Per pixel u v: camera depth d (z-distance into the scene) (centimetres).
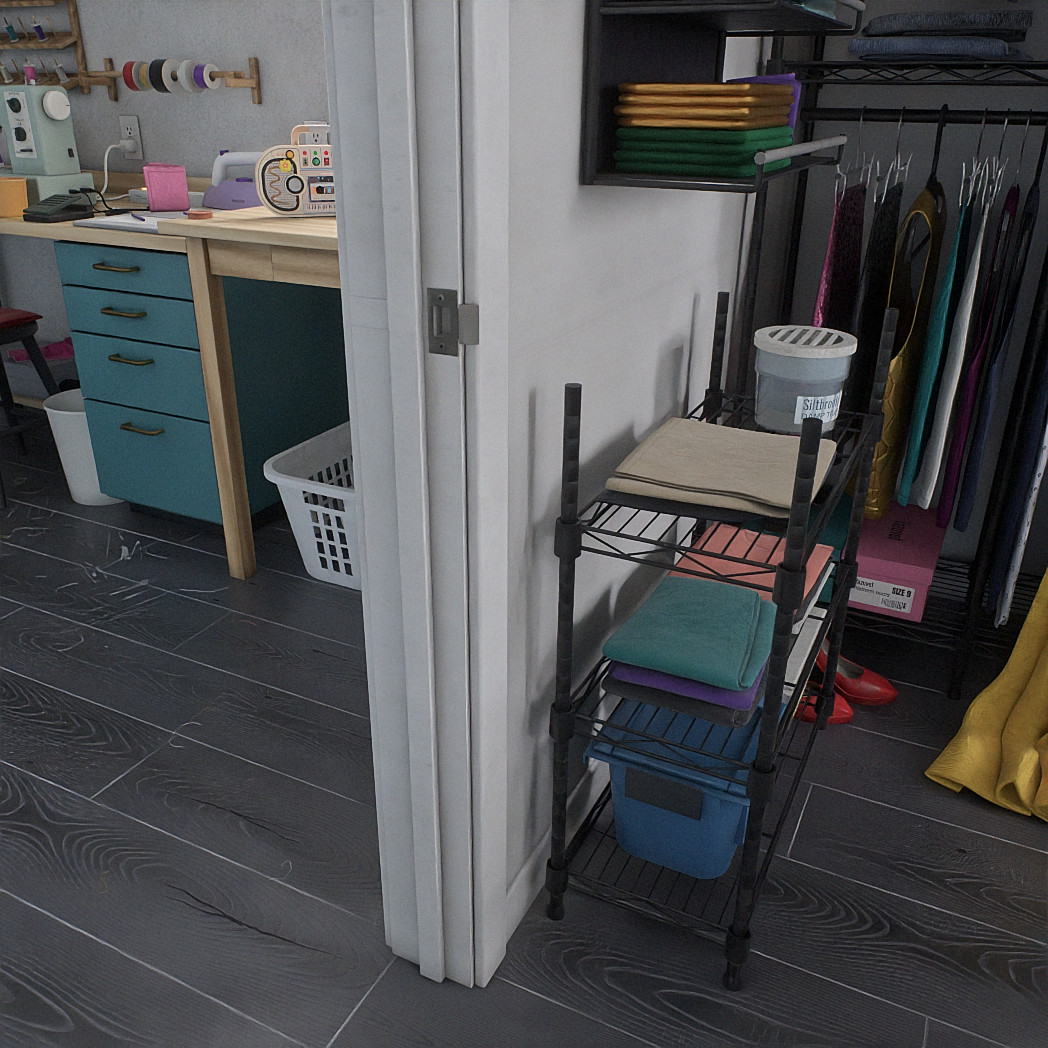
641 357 133.3
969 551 211.4
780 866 141.5
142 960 125.2
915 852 144.4
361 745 166.5
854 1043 115.3
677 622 123.1
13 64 284.1
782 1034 116.3
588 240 108.7
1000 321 160.6
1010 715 164.5
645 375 136.4
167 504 238.4
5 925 130.2
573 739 139.3
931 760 164.3
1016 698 165.8
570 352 110.4
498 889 119.0
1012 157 180.7
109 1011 118.3
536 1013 118.6
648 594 160.3
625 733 127.3
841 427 147.9
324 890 136.4
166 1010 118.5
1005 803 152.5
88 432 250.1
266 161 188.5
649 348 135.6
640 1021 117.7
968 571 205.7
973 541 210.2
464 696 103.2
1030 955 127.3
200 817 149.8
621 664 119.3
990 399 154.3
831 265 162.3
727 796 116.1
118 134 276.0
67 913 132.2
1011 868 141.6
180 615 206.7
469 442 91.3
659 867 141.1
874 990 122.1
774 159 97.4
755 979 123.4
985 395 155.5
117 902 134.0
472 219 82.5
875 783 158.7
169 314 214.1
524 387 101.1
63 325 316.6
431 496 95.1
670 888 137.4
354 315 91.1
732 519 106.7
